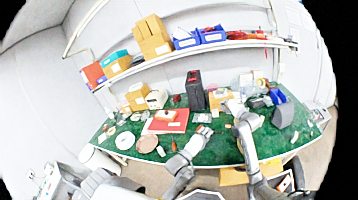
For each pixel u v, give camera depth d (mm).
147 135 766
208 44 519
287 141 244
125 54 872
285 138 265
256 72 649
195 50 591
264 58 579
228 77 883
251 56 643
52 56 810
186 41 550
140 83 1091
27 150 368
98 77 1114
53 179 471
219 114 678
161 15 674
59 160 864
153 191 1025
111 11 680
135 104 1143
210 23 610
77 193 703
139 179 1230
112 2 594
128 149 731
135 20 747
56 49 846
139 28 591
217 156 449
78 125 1344
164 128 748
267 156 287
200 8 538
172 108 970
